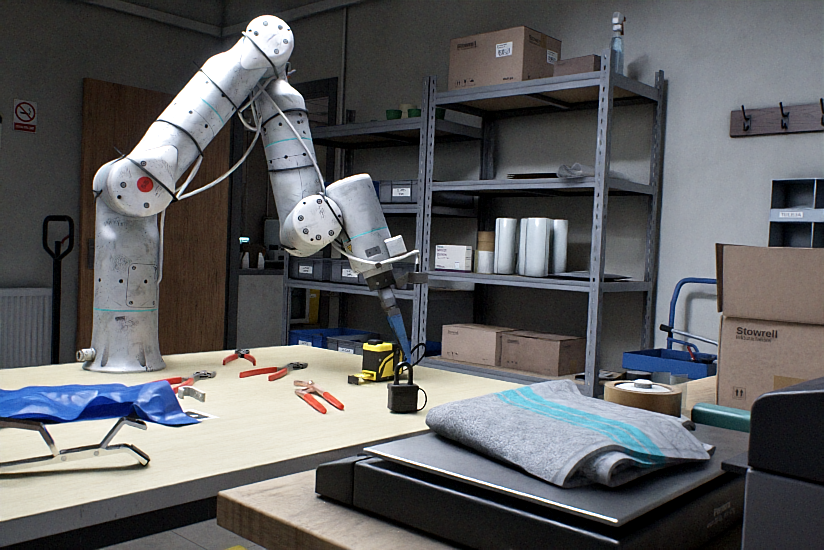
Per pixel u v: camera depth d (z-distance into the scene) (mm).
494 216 3953
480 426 676
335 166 4760
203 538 2963
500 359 3485
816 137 2943
